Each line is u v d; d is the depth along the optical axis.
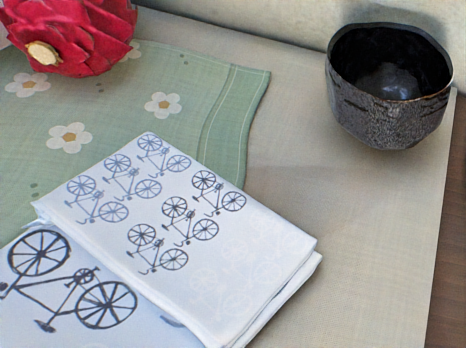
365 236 0.427
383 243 0.427
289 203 0.431
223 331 0.329
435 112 0.458
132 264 0.347
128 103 0.459
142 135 0.414
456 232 0.466
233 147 0.453
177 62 0.505
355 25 0.483
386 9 0.546
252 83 0.509
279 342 0.355
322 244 0.413
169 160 0.406
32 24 0.405
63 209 0.356
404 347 0.375
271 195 0.432
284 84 0.523
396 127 0.440
